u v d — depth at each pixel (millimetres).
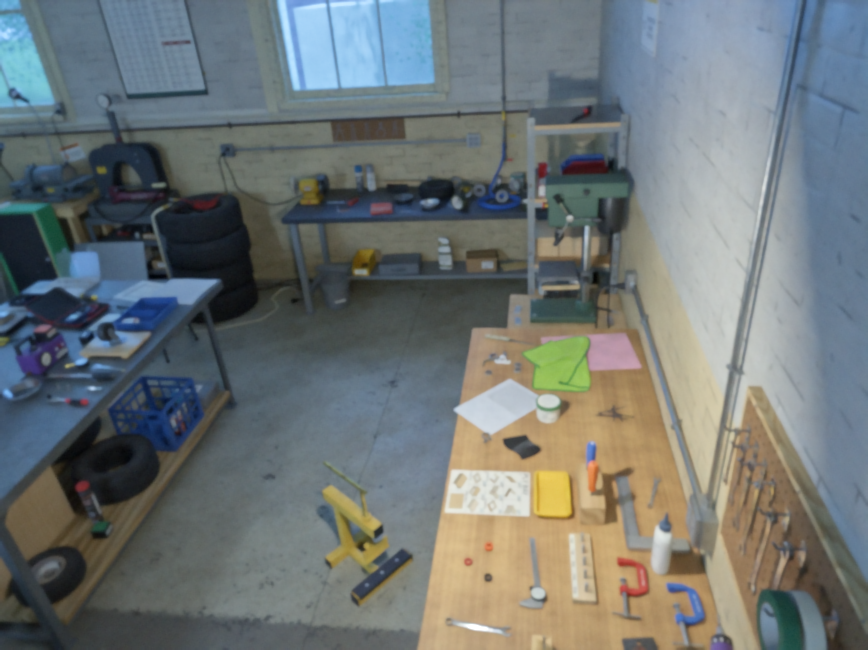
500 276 5157
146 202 5174
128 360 2968
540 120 3264
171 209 4993
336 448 3656
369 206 4835
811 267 1060
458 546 1839
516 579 1726
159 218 4876
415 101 4872
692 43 1863
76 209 5186
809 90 1068
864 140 890
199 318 5086
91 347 3042
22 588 2442
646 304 2629
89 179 5244
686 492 1933
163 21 4840
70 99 5239
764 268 1277
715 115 1625
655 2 2415
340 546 2963
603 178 2951
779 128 1153
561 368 2598
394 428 3781
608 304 3124
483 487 2041
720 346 1580
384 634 2599
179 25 4840
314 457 3601
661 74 2320
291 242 5645
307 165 5272
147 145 5235
